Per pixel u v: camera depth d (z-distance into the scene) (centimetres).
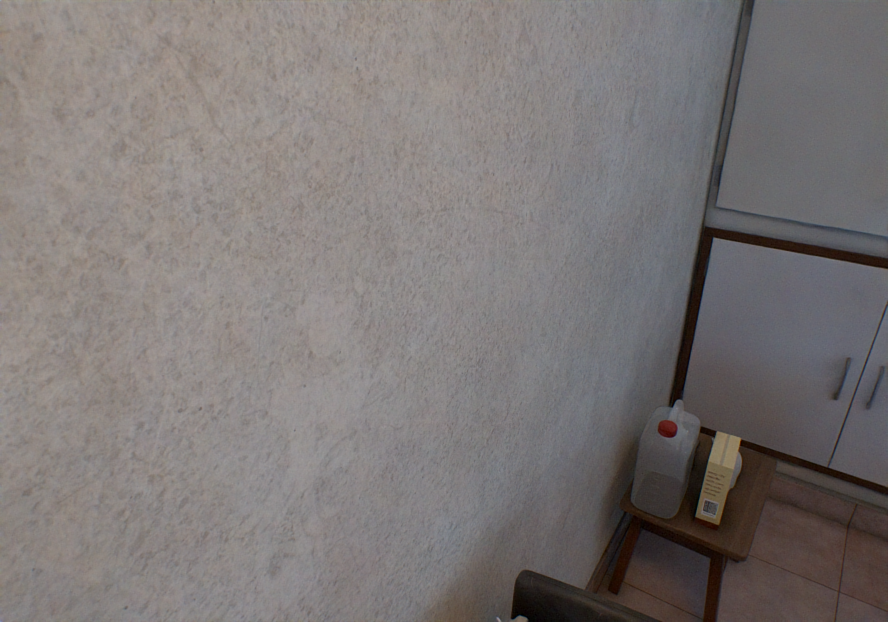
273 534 56.6
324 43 47.1
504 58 69.7
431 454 79.0
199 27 38.3
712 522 162.8
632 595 192.9
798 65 162.9
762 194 181.3
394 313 64.1
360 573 71.5
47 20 31.4
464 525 94.1
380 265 60.0
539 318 98.7
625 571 188.3
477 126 68.5
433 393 75.4
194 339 43.9
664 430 155.2
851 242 176.0
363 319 59.9
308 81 46.7
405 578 81.7
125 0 34.3
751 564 200.3
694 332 213.7
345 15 48.1
